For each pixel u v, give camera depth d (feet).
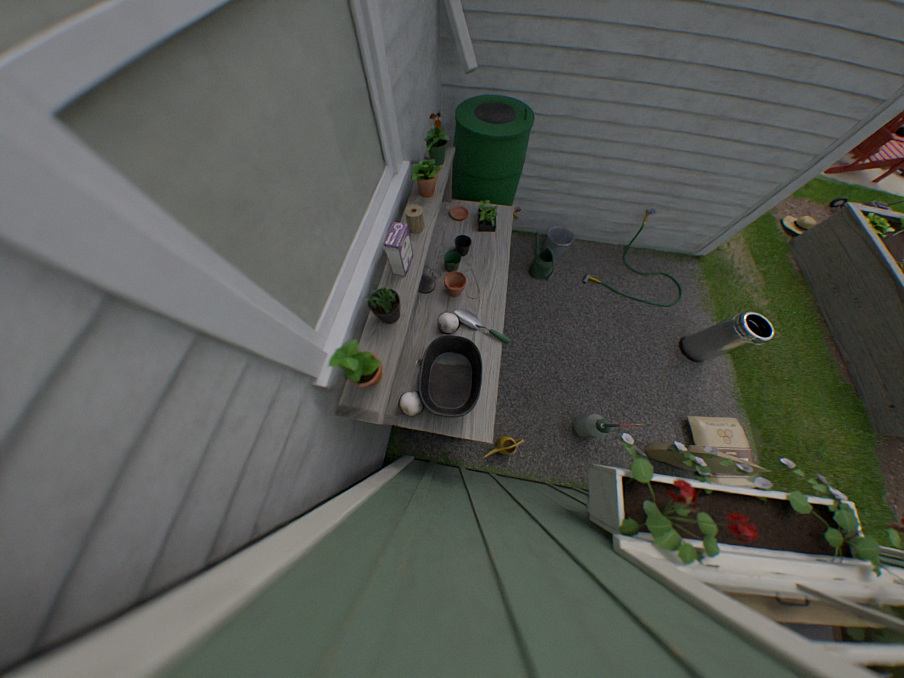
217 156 1.229
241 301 1.381
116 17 0.738
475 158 4.809
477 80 5.112
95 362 0.854
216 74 1.142
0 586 0.643
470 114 4.596
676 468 5.652
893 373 5.648
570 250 8.375
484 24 4.333
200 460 1.329
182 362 1.171
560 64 4.643
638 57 4.339
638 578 1.671
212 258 1.243
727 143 5.225
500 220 5.025
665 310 7.405
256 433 1.694
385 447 5.657
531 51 4.558
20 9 0.579
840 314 6.873
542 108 5.359
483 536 1.981
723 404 6.239
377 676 0.723
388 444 5.940
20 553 0.689
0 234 0.578
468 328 4.035
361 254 2.940
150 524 1.088
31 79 0.605
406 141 3.814
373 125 2.816
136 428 0.995
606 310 7.415
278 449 1.956
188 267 1.078
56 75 0.648
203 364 1.271
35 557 0.722
